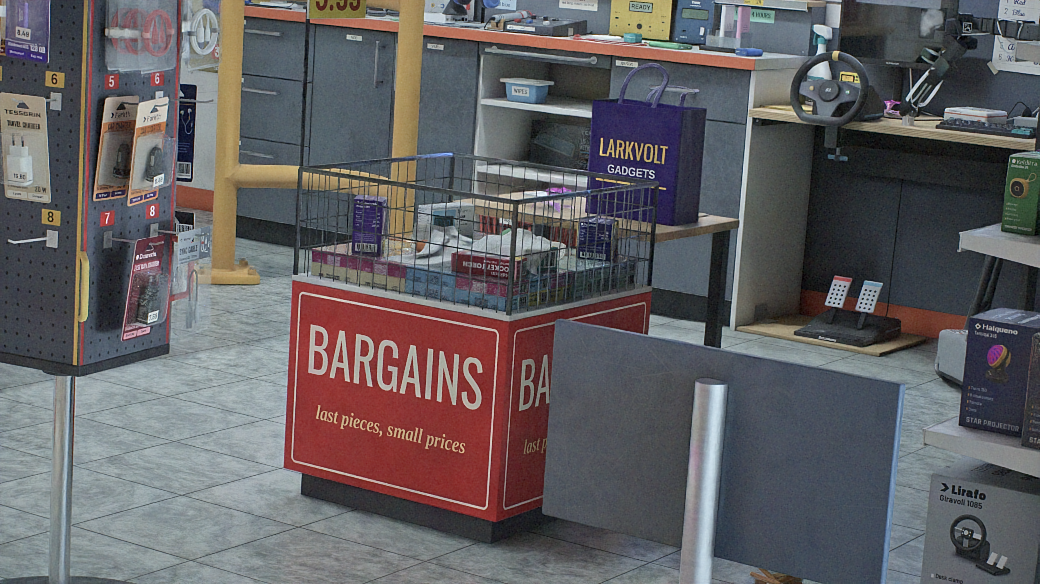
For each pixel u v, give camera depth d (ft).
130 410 17.936
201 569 13.855
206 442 17.059
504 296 14.527
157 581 13.557
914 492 16.973
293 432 15.590
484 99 24.841
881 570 4.463
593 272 15.271
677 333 22.897
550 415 4.886
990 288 22.413
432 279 14.851
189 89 12.573
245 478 16.084
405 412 14.993
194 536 14.554
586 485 4.851
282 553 14.307
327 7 15.255
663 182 16.356
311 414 15.475
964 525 11.919
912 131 21.687
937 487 11.980
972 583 11.930
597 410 4.813
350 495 15.481
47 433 17.009
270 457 16.733
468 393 14.670
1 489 15.366
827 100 21.866
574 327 4.824
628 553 14.828
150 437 17.098
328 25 25.906
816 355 22.208
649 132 16.367
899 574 14.760
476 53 24.738
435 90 25.120
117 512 14.992
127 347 12.137
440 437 14.845
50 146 11.655
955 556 11.968
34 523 14.606
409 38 22.604
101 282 11.833
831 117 21.789
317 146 26.202
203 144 29.334
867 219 23.928
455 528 14.981
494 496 14.641
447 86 25.018
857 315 23.400
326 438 15.421
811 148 24.148
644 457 4.757
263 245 26.849
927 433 11.877
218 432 17.400
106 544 14.248
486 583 13.958
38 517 14.750
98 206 11.715
